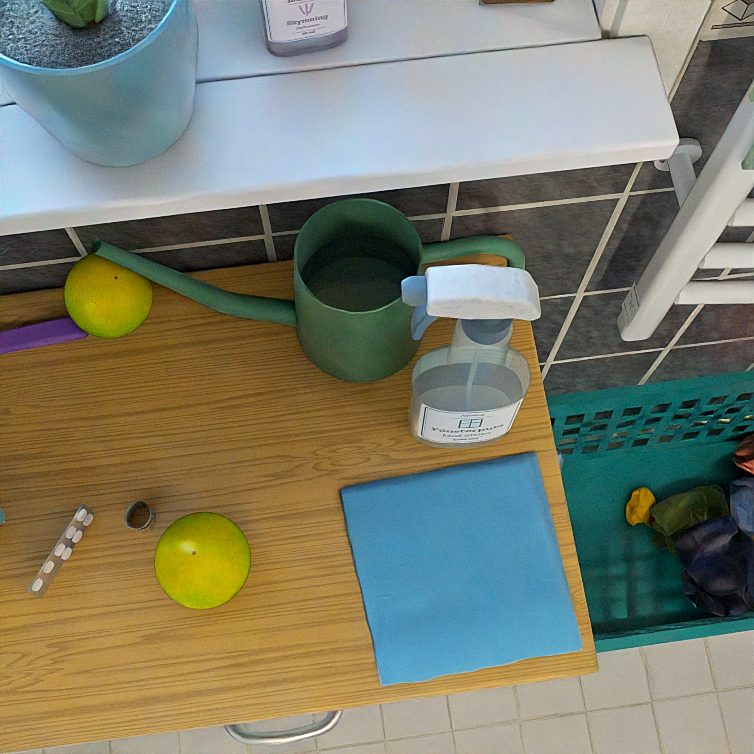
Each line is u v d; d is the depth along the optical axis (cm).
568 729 143.0
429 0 61.6
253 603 75.5
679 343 121.0
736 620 124.0
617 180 80.7
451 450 79.7
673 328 115.6
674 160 76.2
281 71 59.8
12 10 50.2
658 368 129.3
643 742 142.4
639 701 144.3
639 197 84.0
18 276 82.7
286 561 76.6
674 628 127.4
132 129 52.5
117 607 75.4
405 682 73.3
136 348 82.7
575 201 83.3
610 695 144.6
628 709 143.9
